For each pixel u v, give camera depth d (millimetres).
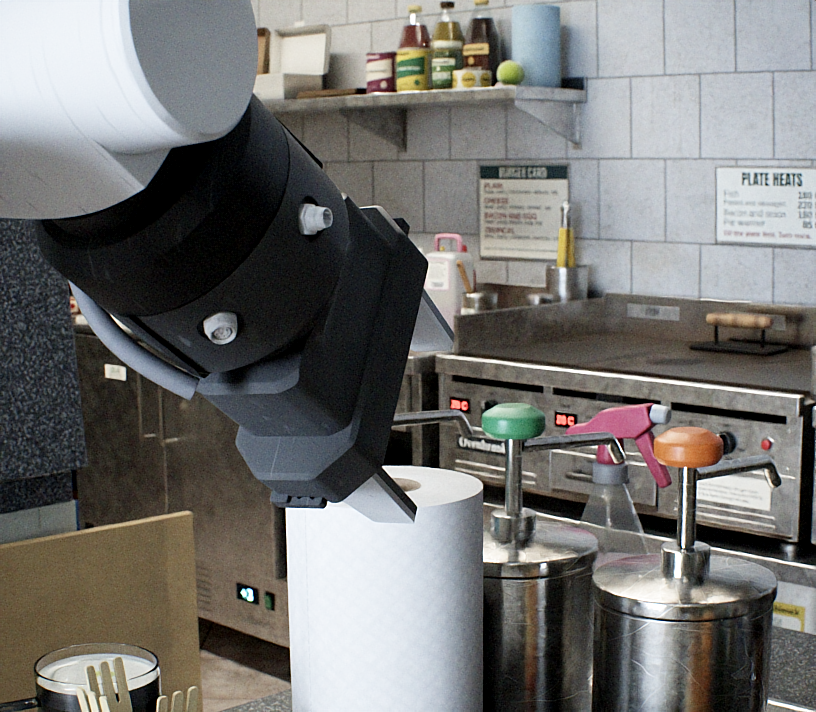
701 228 3389
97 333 498
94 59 375
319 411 520
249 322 476
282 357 510
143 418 3874
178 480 3788
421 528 847
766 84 3217
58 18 378
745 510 2623
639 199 3508
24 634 1960
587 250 3638
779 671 1202
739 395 2595
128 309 466
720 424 2649
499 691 961
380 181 4136
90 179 417
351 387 534
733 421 2628
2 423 1944
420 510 845
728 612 848
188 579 2140
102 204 429
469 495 873
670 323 3401
